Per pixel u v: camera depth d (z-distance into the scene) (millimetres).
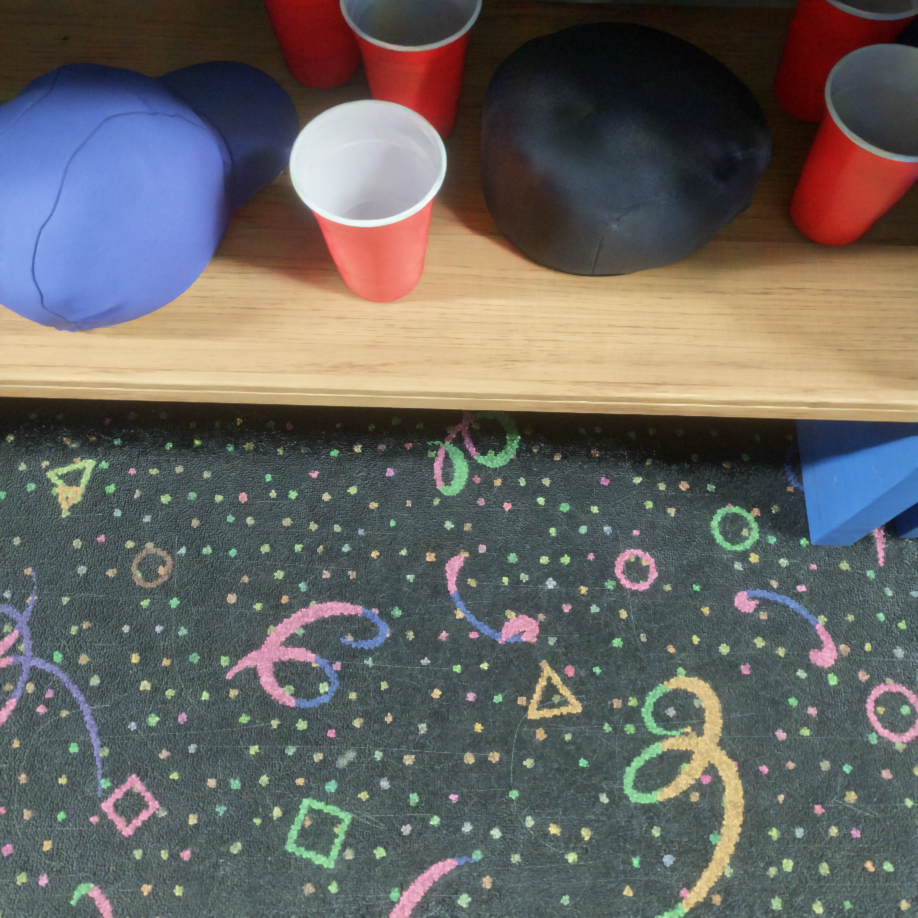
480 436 923
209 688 822
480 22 741
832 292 643
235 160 652
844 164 576
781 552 878
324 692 822
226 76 695
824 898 761
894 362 622
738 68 725
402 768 797
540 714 816
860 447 778
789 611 856
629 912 755
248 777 793
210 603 853
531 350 622
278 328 627
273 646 838
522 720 814
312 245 654
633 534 884
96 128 548
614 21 743
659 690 826
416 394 603
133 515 886
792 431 929
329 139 565
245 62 721
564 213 586
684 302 639
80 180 537
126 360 616
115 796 786
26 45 726
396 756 801
